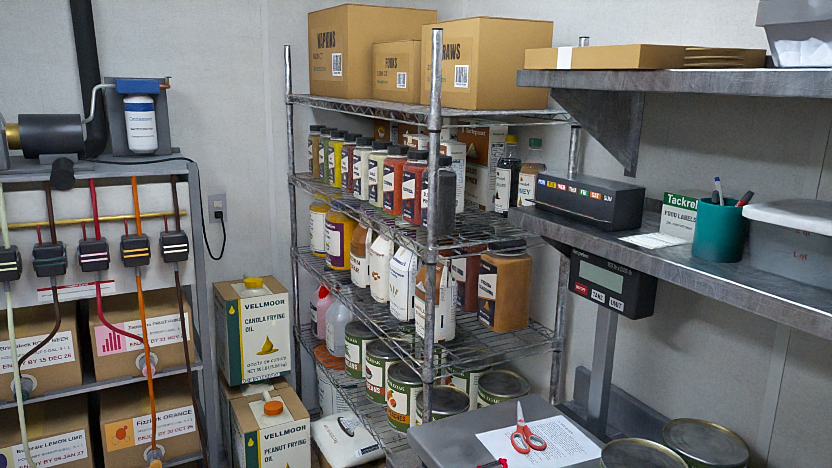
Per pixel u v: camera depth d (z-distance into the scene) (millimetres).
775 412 1219
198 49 2239
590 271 1372
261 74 2364
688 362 1391
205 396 2083
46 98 2059
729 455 1184
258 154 2430
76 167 1800
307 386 2783
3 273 1678
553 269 1779
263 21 2320
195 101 2276
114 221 1832
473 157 1883
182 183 1897
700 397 1373
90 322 1884
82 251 1755
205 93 2285
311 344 2742
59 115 1874
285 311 2370
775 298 885
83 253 1758
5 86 2000
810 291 907
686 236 1181
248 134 2394
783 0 847
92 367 2029
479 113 1418
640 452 1186
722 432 1260
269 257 2553
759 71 872
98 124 2090
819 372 1137
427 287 1477
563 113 1535
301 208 2568
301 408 2278
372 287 1987
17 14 1972
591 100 1369
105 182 2199
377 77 2003
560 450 1333
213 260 2446
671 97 1359
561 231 1281
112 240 1842
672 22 1339
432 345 1516
